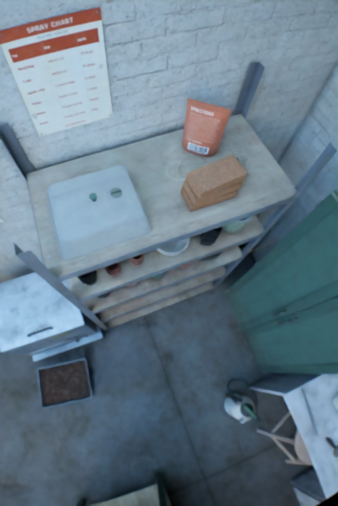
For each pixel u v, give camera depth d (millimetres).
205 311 2600
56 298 1773
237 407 1992
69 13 754
